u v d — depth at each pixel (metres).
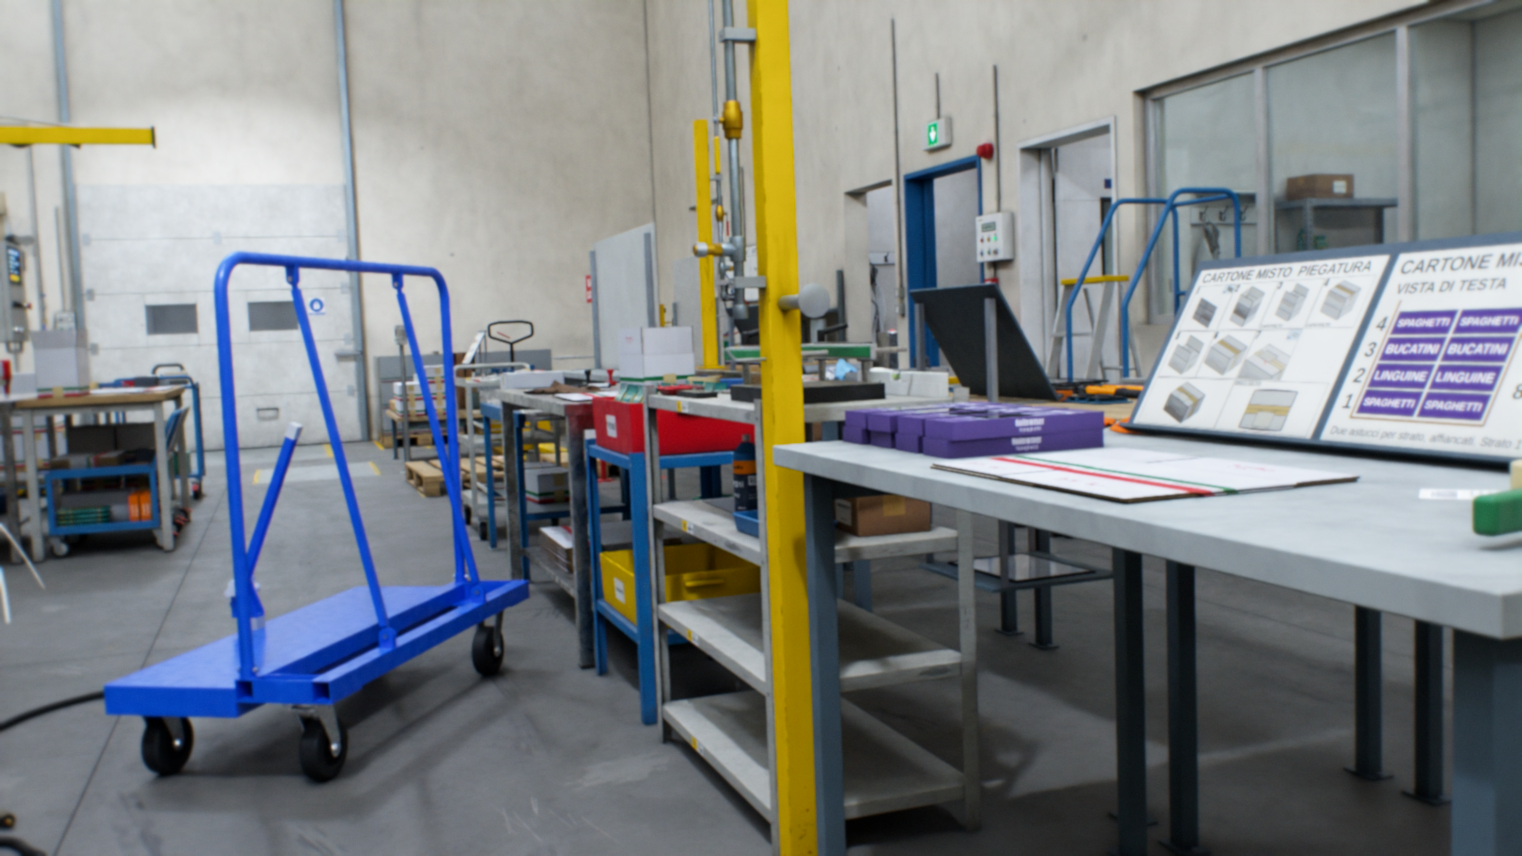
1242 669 3.898
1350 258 1.975
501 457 10.300
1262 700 3.580
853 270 10.426
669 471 8.418
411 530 7.502
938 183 12.455
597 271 8.129
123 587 6.021
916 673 2.684
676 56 14.396
